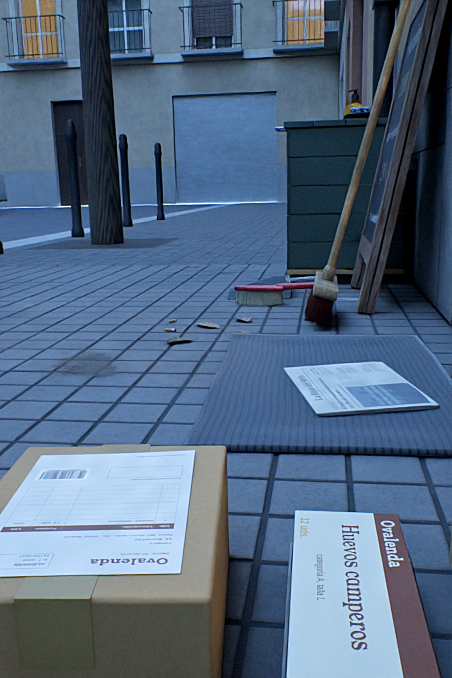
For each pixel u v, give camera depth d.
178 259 3.674
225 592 0.599
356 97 2.939
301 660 0.435
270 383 1.281
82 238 5.531
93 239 4.850
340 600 0.497
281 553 0.698
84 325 1.916
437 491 0.831
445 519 0.765
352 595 0.503
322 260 2.571
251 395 1.203
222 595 0.547
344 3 12.085
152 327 1.872
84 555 0.470
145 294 2.461
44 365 1.479
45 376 1.400
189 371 1.401
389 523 0.608
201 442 0.982
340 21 13.399
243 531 0.743
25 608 0.424
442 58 1.964
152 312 2.092
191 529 0.504
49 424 1.102
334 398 1.155
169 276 2.961
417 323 1.834
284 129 2.710
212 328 1.829
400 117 1.883
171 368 1.428
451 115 1.815
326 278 1.872
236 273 3.003
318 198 2.522
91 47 4.569
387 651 0.441
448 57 1.873
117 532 0.501
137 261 3.621
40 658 0.431
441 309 1.944
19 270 3.335
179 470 0.607
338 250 1.858
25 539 0.494
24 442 1.033
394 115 2.192
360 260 2.433
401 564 0.542
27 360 1.541
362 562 0.546
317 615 0.480
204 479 0.590
